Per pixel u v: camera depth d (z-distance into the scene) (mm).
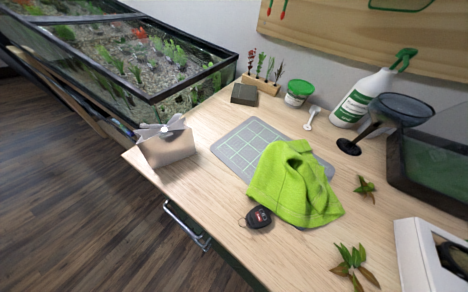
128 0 899
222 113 521
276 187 355
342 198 367
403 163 390
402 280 285
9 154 1304
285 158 343
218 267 956
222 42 703
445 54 395
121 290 873
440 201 363
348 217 341
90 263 930
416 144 470
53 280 890
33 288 875
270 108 566
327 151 458
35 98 1709
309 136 491
